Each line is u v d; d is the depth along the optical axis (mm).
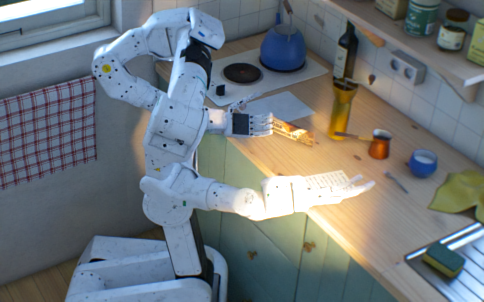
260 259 2665
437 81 2479
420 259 2073
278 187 2012
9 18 2727
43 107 2737
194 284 2527
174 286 2542
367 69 2772
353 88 2425
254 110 2686
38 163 2859
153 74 3019
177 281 2557
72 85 2767
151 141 2004
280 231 2484
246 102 2712
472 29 2292
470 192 2255
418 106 2590
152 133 1964
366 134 2563
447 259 2032
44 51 2740
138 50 2392
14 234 3093
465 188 2269
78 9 2837
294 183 2020
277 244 2526
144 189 2180
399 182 2351
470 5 2287
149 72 3004
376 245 2122
